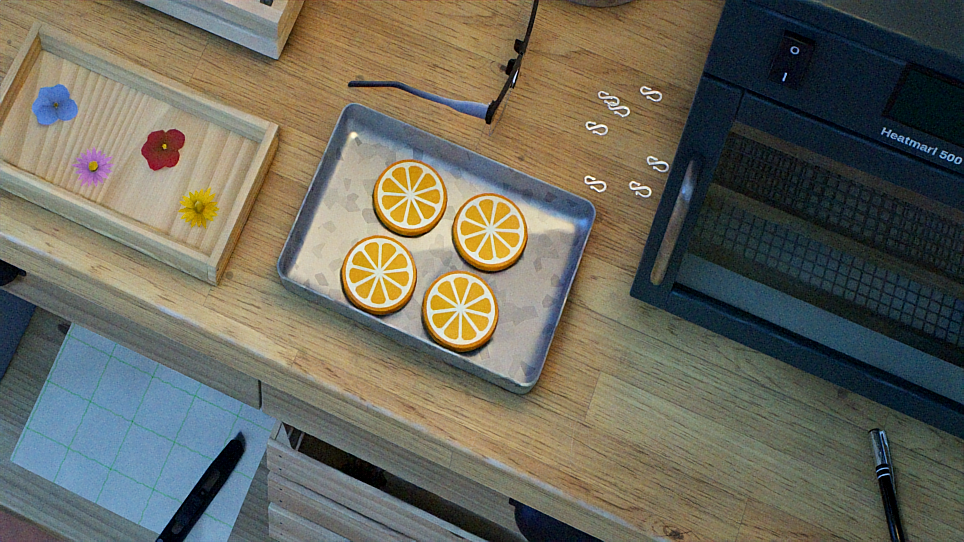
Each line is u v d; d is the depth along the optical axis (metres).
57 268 1.254
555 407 1.182
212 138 1.275
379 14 1.320
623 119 1.273
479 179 1.250
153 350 1.379
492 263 1.218
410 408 1.186
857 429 1.166
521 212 1.234
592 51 1.299
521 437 1.174
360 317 1.196
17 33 1.326
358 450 1.344
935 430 1.164
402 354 1.202
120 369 1.961
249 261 1.237
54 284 1.280
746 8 0.925
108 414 1.939
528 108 1.280
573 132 1.270
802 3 0.902
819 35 0.915
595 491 1.156
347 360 1.202
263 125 1.253
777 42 0.934
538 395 1.186
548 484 1.159
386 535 1.711
